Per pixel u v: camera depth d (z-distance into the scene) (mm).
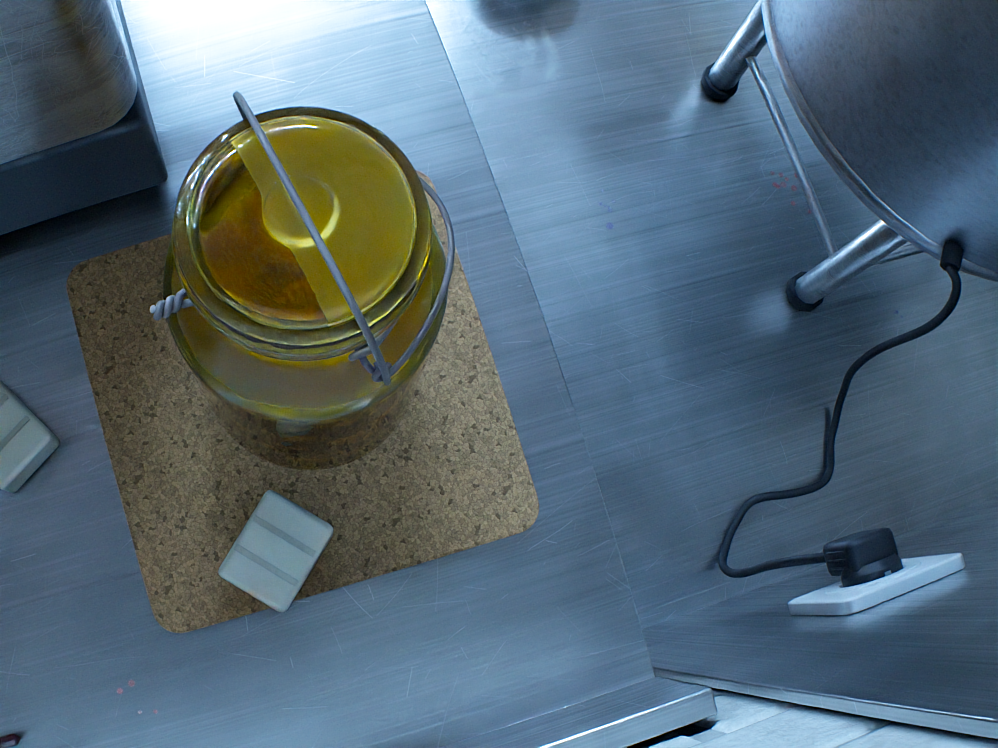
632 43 831
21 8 328
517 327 520
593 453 796
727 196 817
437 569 508
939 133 497
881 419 799
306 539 483
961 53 440
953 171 512
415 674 503
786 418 799
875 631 439
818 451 796
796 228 815
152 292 517
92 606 506
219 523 506
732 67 777
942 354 805
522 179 818
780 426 798
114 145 453
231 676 503
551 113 823
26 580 507
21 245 524
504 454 509
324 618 506
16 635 505
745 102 826
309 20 536
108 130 442
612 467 795
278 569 481
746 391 801
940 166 518
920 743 284
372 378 344
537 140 821
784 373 803
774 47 602
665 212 815
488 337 519
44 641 505
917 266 812
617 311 807
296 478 508
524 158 819
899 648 385
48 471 513
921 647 370
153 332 515
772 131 823
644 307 807
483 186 527
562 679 503
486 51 829
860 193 595
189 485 507
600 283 809
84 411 516
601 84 826
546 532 510
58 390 517
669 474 794
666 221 815
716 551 789
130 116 442
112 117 429
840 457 796
